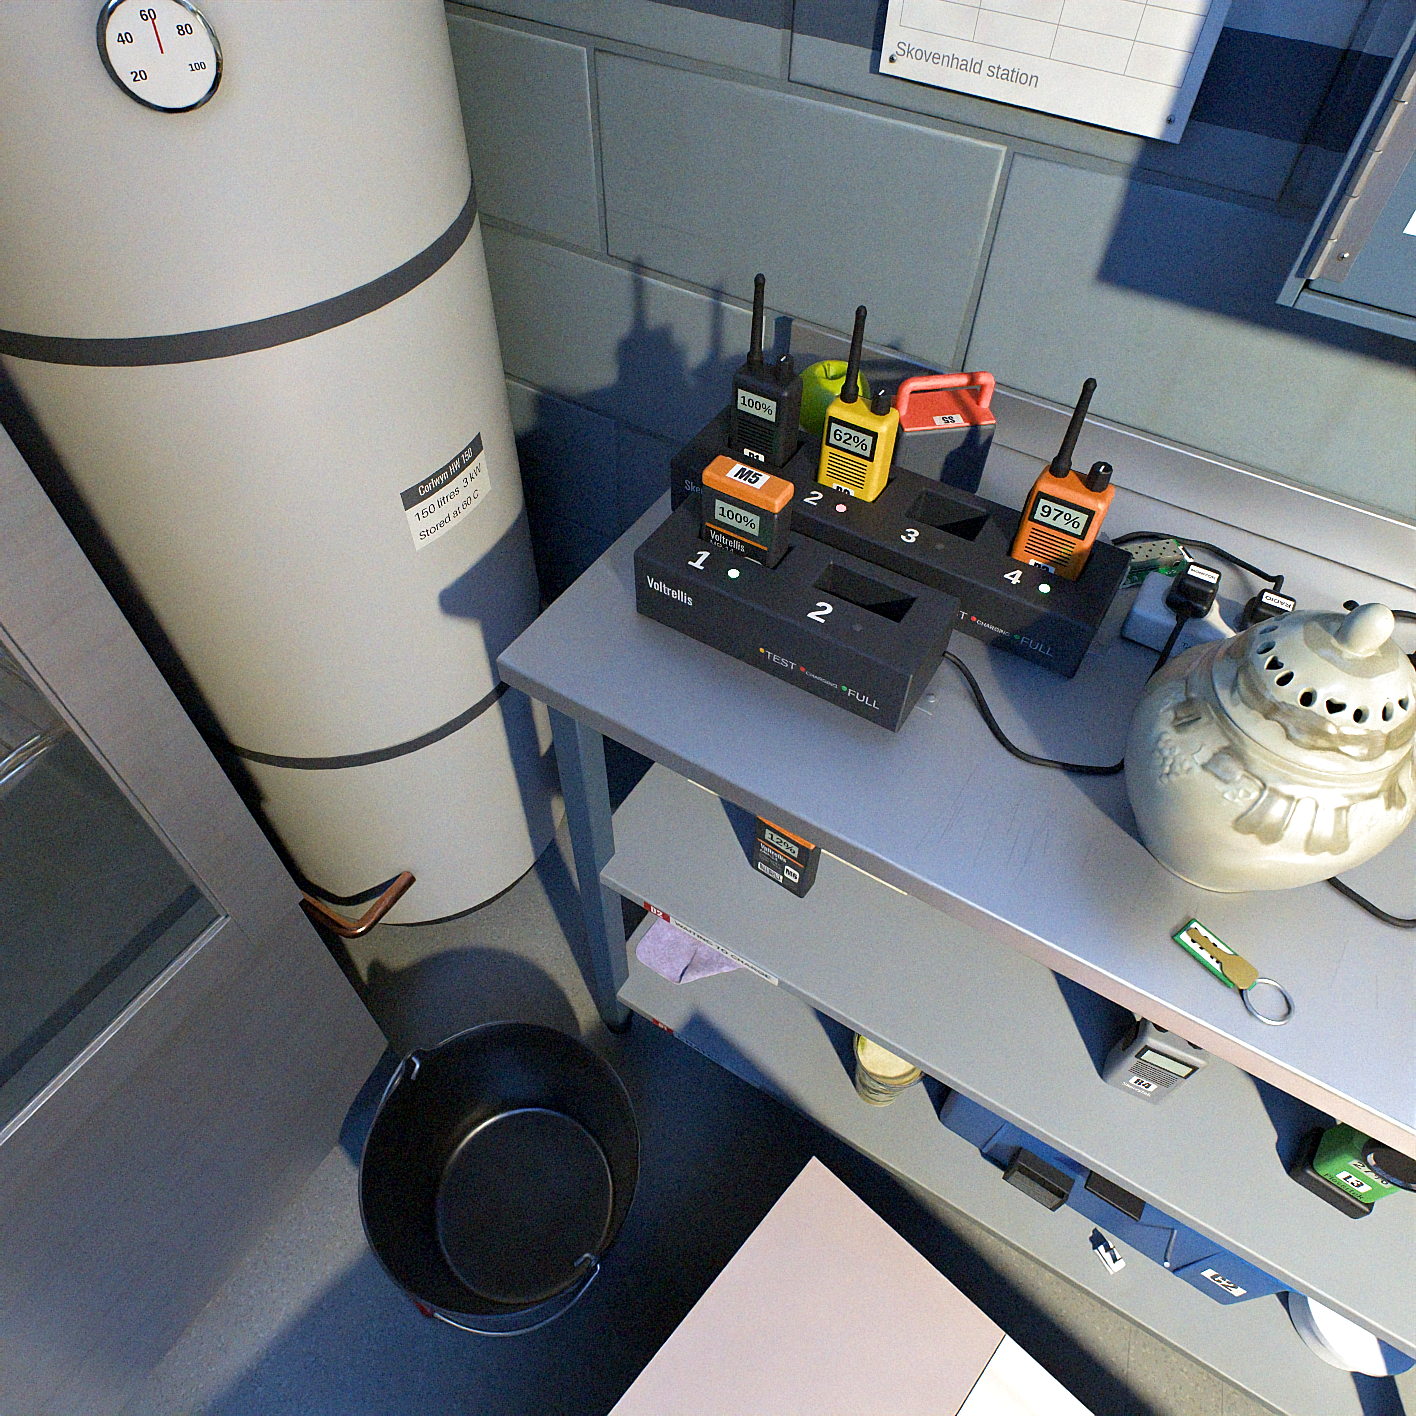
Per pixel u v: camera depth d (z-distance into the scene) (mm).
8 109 629
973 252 926
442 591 1078
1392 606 869
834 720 781
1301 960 657
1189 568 796
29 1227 858
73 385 787
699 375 1208
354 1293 1270
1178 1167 910
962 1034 987
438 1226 1315
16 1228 845
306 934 1032
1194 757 603
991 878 693
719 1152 1383
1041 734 775
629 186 1081
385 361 863
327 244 766
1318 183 749
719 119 974
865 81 876
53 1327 946
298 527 921
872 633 745
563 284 1229
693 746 764
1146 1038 869
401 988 1530
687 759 759
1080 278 889
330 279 784
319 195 741
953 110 853
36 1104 776
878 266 987
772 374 852
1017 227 889
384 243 805
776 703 792
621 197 1096
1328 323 808
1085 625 767
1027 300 928
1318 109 721
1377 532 865
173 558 932
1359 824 574
